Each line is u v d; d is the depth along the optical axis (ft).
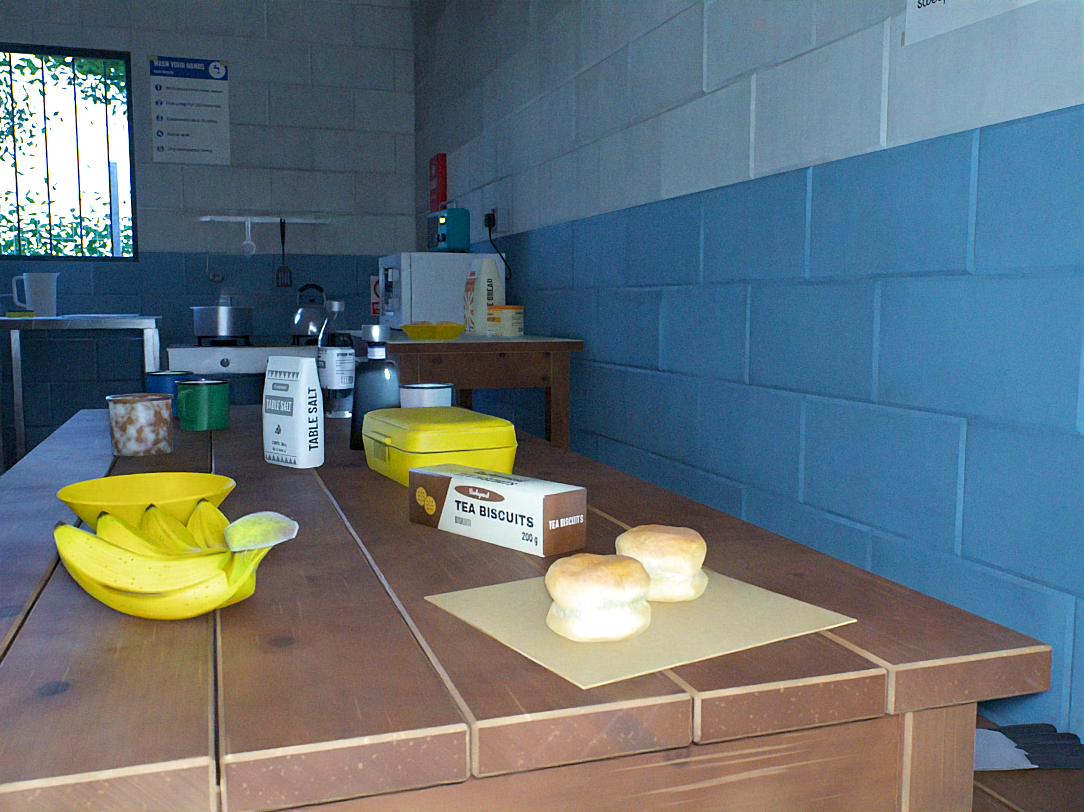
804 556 2.739
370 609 2.259
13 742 1.571
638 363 8.082
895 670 1.907
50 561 2.683
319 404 4.214
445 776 1.635
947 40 4.633
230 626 2.139
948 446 4.713
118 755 1.526
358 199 16.168
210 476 3.366
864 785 2.049
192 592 2.098
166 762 1.503
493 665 1.910
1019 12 4.222
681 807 1.916
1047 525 4.165
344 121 15.981
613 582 2.001
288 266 15.927
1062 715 4.128
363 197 16.190
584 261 9.175
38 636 2.071
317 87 15.807
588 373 9.166
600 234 8.779
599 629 1.994
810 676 1.860
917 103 4.842
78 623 2.156
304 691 1.780
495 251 11.979
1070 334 4.024
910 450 4.969
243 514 3.276
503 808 1.799
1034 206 4.175
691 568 2.288
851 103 5.327
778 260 6.059
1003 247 4.343
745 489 6.545
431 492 3.070
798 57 5.791
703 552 2.324
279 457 4.261
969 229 4.540
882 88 5.083
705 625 2.135
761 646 2.023
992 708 4.496
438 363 8.772
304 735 1.599
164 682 1.821
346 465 4.274
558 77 9.679
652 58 7.657
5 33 14.374
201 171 15.382
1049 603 4.170
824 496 5.678
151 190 15.183
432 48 14.887
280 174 15.749
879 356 5.175
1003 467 4.384
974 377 4.536
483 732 1.652
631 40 8.046
